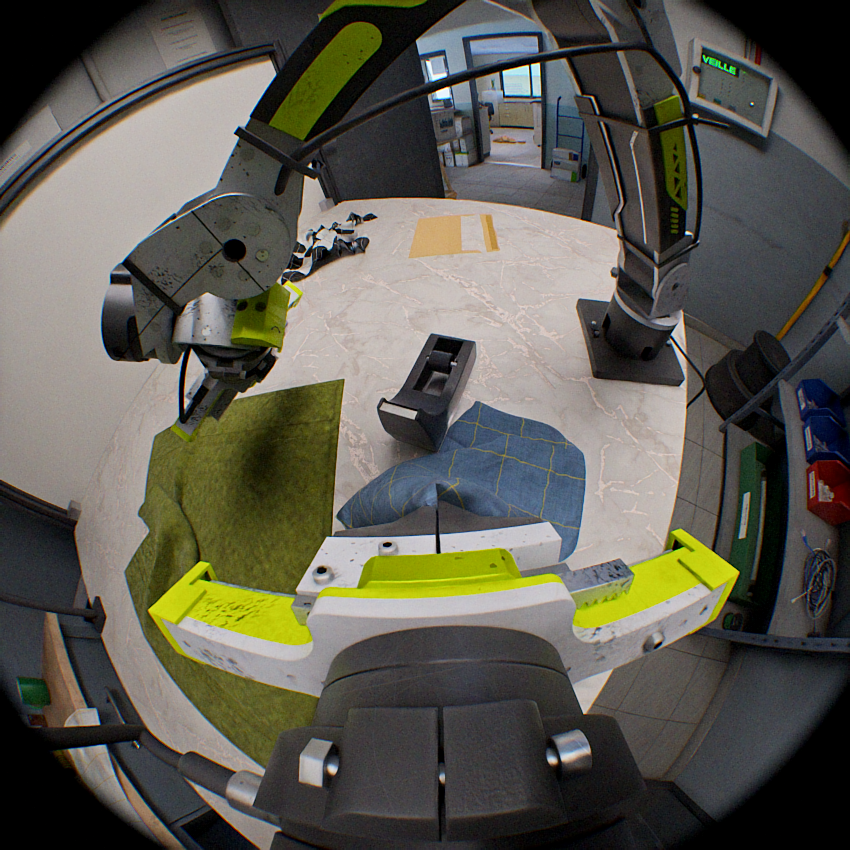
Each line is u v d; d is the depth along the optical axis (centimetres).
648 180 11.2
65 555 46.2
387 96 79.7
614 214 18.6
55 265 20.8
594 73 6.6
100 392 42.2
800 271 45.4
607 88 7.1
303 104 5.7
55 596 37.0
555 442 27.6
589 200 107.0
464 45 157.1
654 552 21.1
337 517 28.5
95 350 38.1
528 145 391.1
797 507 33.8
